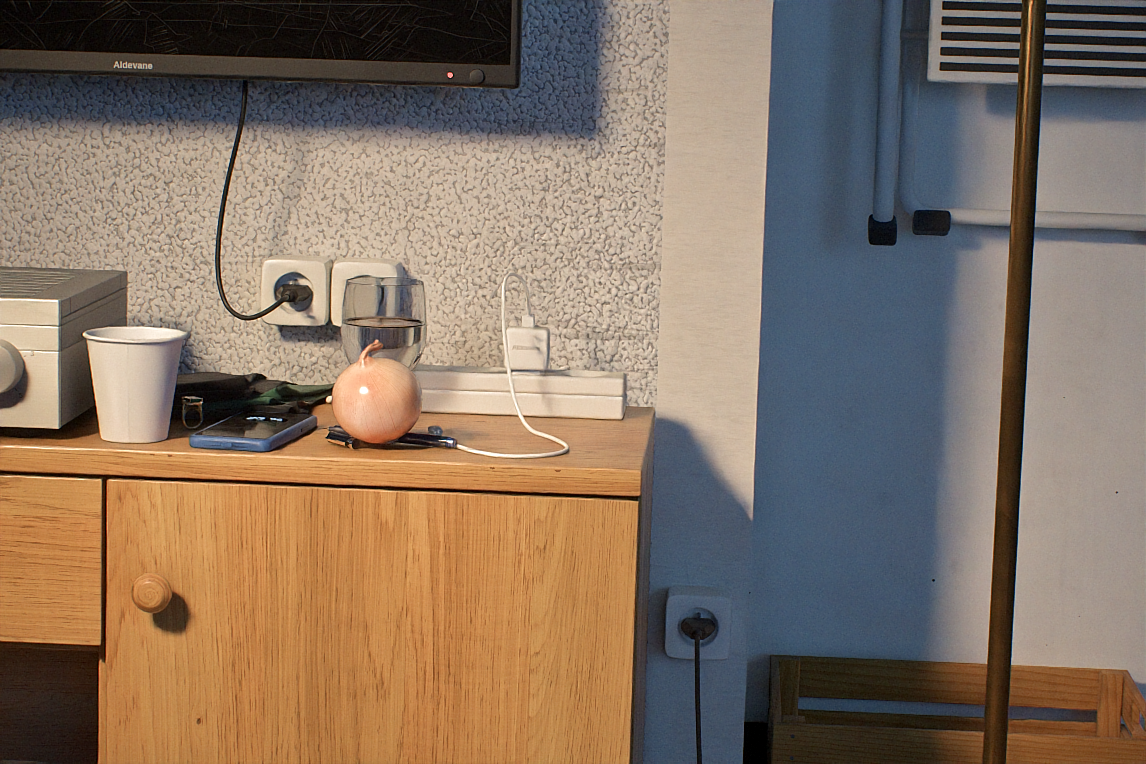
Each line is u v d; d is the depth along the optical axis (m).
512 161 2.723
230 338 2.765
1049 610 3.110
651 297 2.734
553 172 2.722
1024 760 2.799
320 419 2.570
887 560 3.113
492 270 2.740
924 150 3.045
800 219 3.064
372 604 2.384
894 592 3.118
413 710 2.396
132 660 2.404
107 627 2.401
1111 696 3.056
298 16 2.578
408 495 2.369
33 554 2.396
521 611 2.377
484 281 2.742
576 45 2.703
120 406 2.398
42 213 2.758
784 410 3.096
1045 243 3.052
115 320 2.604
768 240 3.069
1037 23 2.447
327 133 2.730
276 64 2.586
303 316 2.715
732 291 2.729
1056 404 3.076
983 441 3.087
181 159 2.742
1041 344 3.068
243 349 2.766
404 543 2.375
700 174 2.714
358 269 2.705
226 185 2.645
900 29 2.926
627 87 2.706
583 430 2.552
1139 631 3.107
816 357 3.085
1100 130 3.031
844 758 2.810
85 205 2.755
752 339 2.734
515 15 2.566
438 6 2.569
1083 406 3.075
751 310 2.730
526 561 2.371
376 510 2.372
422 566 2.377
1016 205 2.474
